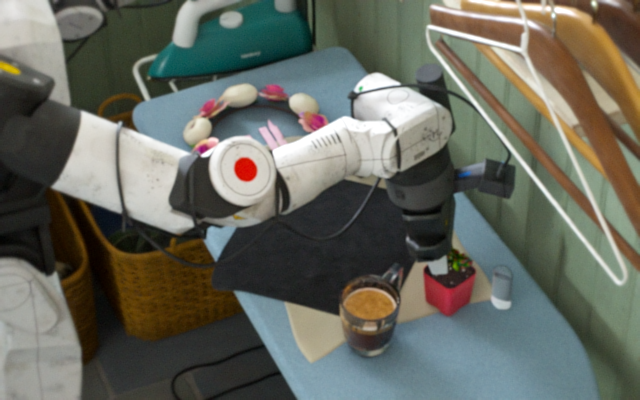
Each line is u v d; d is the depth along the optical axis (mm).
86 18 2158
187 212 1700
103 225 3401
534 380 2013
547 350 2051
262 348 3252
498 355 2046
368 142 1812
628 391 2098
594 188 2007
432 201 1936
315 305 2117
